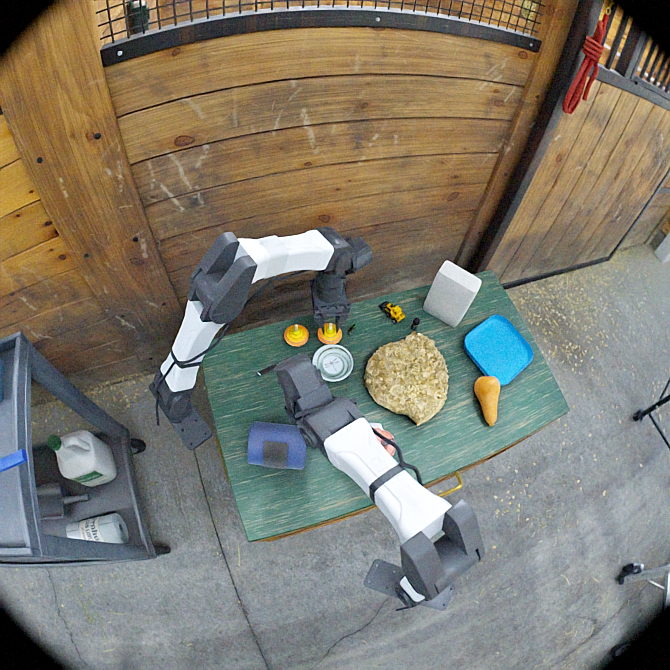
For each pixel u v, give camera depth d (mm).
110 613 959
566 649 941
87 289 996
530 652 960
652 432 1467
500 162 1114
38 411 1329
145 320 1193
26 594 895
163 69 582
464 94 863
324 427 518
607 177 1231
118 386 1439
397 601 1110
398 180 1090
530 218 1329
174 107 670
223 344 964
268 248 636
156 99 635
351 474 492
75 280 946
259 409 887
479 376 968
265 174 923
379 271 1467
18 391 564
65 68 457
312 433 528
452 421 902
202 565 1129
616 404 1545
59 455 870
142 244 931
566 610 1047
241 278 591
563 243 1597
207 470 1313
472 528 385
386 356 917
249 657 958
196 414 855
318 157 932
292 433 781
